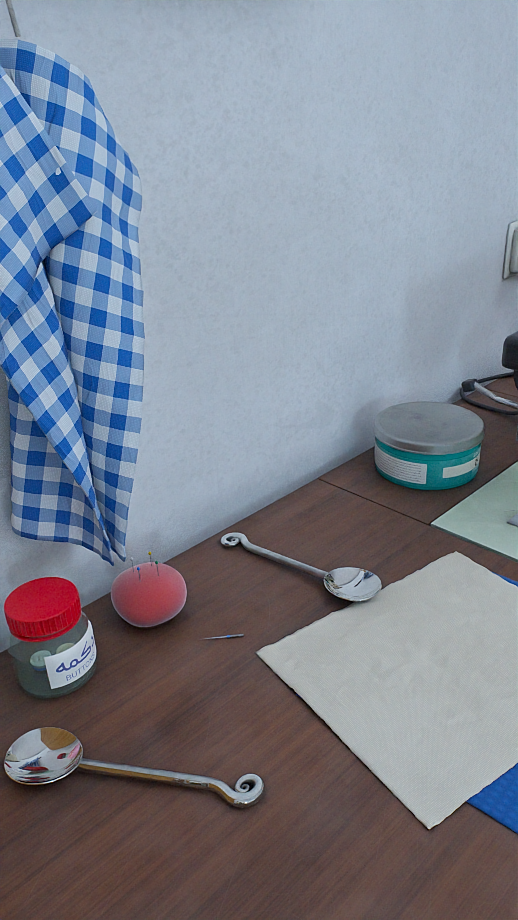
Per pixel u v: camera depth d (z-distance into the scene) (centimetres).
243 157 66.8
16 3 49.1
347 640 60.4
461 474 82.4
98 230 50.2
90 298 51.1
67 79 47.4
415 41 78.8
